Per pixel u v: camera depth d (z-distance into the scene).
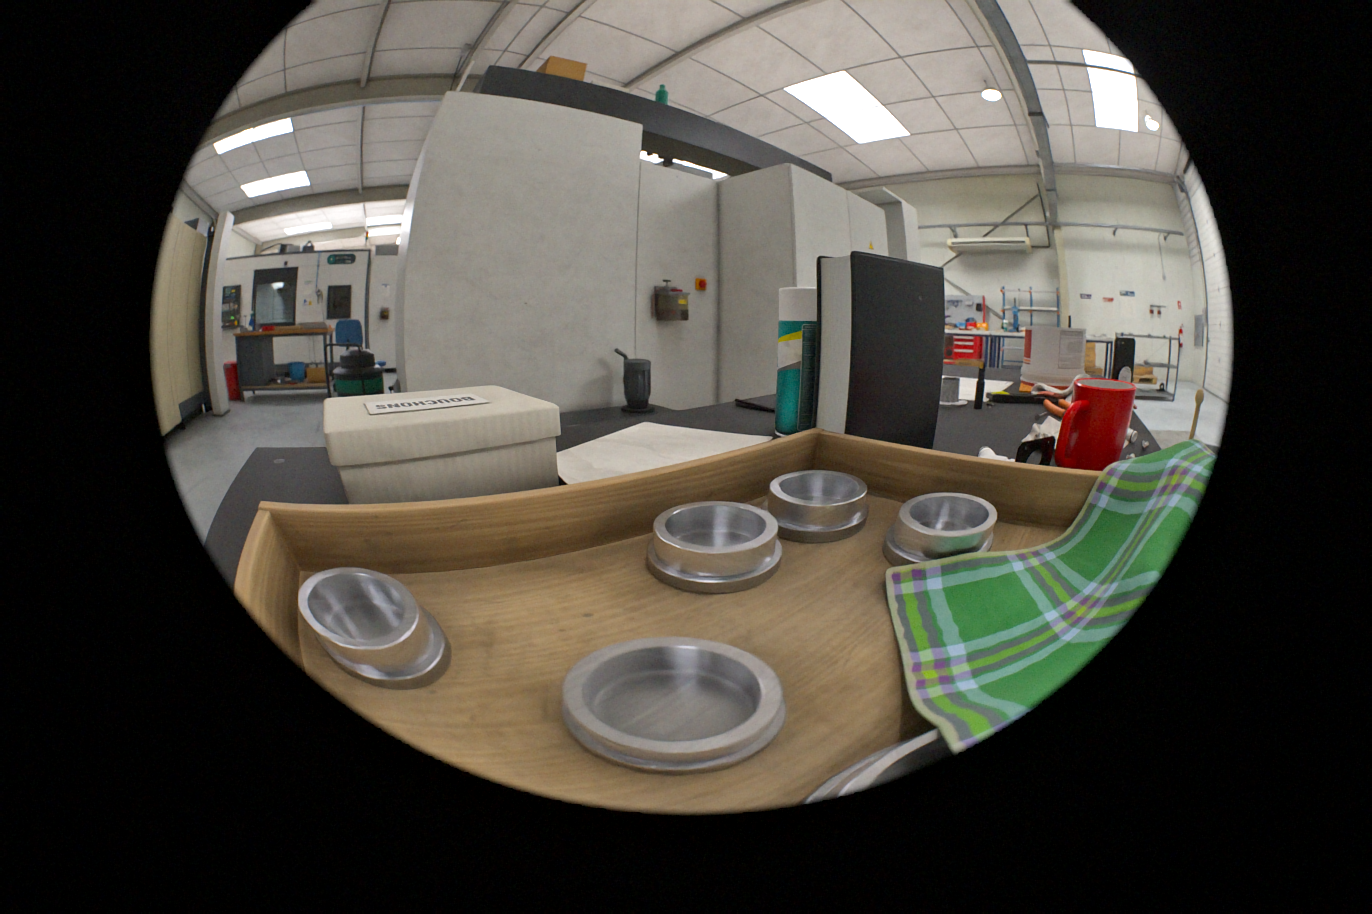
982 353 6.972
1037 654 0.054
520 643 0.112
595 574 0.181
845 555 0.195
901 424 0.350
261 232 7.501
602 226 2.185
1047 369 0.635
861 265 0.316
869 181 8.224
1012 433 0.395
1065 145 3.941
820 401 0.356
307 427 2.265
